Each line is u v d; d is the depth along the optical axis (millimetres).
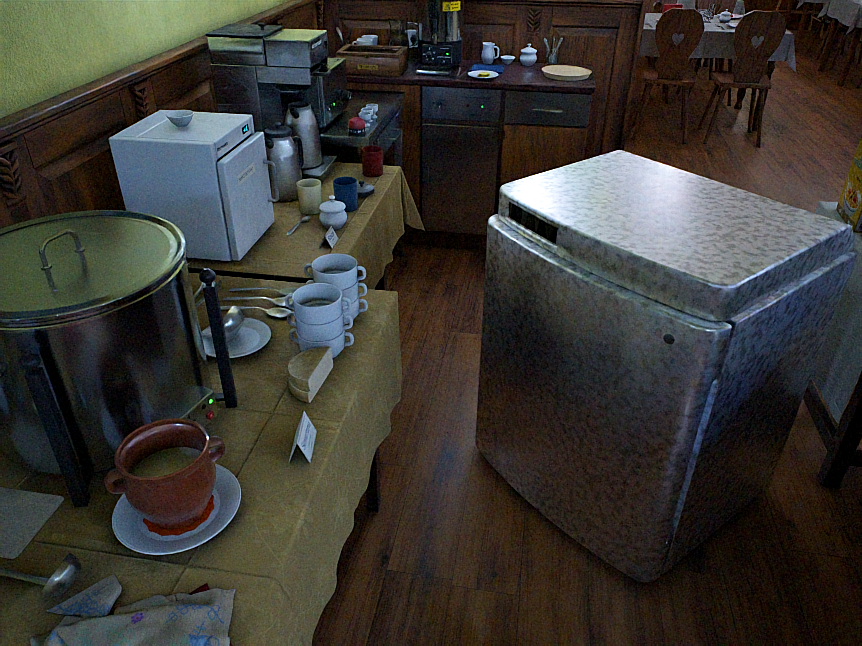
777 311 1597
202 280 1255
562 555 2035
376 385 1610
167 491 1064
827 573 1986
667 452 1659
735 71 5021
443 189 3536
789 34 5151
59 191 1791
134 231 1301
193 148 1775
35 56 1700
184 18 2365
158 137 1807
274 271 1921
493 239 1915
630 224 1686
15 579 1066
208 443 1108
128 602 1033
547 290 1765
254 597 1041
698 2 6171
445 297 3309
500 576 1972
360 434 1490
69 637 943
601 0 3372
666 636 1816
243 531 1148
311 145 2458
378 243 2315
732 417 1721
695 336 1481
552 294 1754
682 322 1489
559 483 1994
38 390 1054
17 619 1008
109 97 1954
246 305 1765
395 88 3306
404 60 3359
